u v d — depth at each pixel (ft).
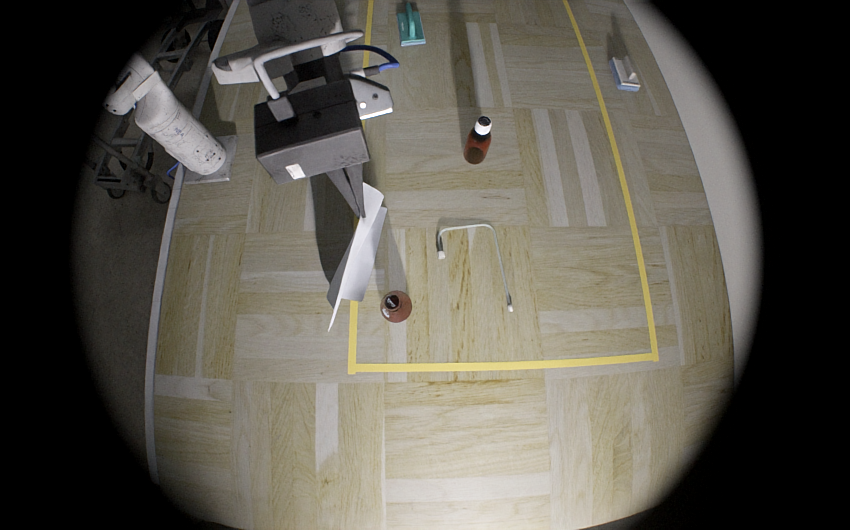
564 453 1.744
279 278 2.049
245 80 0.698
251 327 1.970
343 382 1.878
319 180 2.225
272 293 2.024
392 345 1.929
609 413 1.793
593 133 2.291
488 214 2.135
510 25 2.596
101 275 4.837
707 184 2.124
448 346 1.921
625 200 2.146
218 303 2.013
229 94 2.459
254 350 1.933
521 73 2.445
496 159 2.241
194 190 2.233
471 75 2.443
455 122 2.327
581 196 2.158
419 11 2.655
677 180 2.185
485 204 2.154
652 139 2.278
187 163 2.052
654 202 2.140
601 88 2.406
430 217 2.138
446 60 2.488
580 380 1.850
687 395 1.794
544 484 1.701
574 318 1.947
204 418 1.824
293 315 1.986
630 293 1.978
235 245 2.114
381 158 2.260
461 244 2.085
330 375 1.890
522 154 2.249
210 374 1.895
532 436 1.776
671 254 2.039
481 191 2.179
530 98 2.378
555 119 2.325
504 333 1.934
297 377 1.889
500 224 2.115
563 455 1.741
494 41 2.542
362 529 1.656
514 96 2.384
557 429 1.782
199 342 1.948
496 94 2.390
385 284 2.026
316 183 2.219
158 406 1.839
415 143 2.286
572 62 2.479
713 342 1.873
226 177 2.207
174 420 1.818
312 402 1.850
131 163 4.194
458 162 2.240
